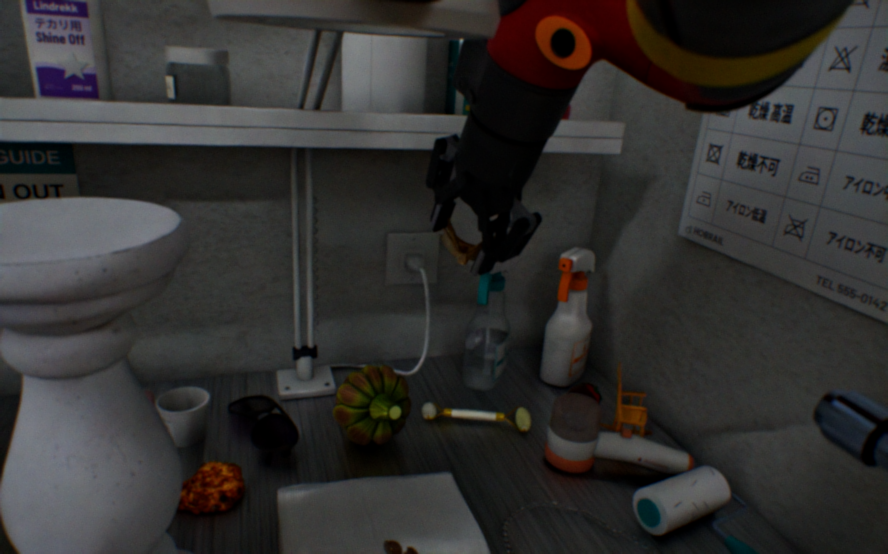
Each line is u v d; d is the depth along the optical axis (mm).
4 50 675
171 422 699
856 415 307
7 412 761
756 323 686
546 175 944
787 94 630
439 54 826
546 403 867
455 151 589
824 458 612
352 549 563
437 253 923
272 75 770
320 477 683
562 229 988
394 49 679
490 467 720
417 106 722
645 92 853
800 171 620
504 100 473
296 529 580
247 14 302
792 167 628
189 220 801
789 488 655
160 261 343
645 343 882
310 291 822
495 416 802
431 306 963
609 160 945
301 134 644
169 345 853
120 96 726
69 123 575
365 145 670
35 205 398
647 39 254
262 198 821
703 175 751
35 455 368
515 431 795
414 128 680
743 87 285
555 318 907
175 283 825
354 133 661
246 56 753
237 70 756
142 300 352
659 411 859
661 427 856
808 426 628
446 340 994
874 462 302
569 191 967
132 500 390
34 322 316
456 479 696
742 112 687
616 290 945
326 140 655
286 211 837
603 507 667
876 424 298
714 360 752
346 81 709
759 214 672
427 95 841
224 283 846
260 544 585
